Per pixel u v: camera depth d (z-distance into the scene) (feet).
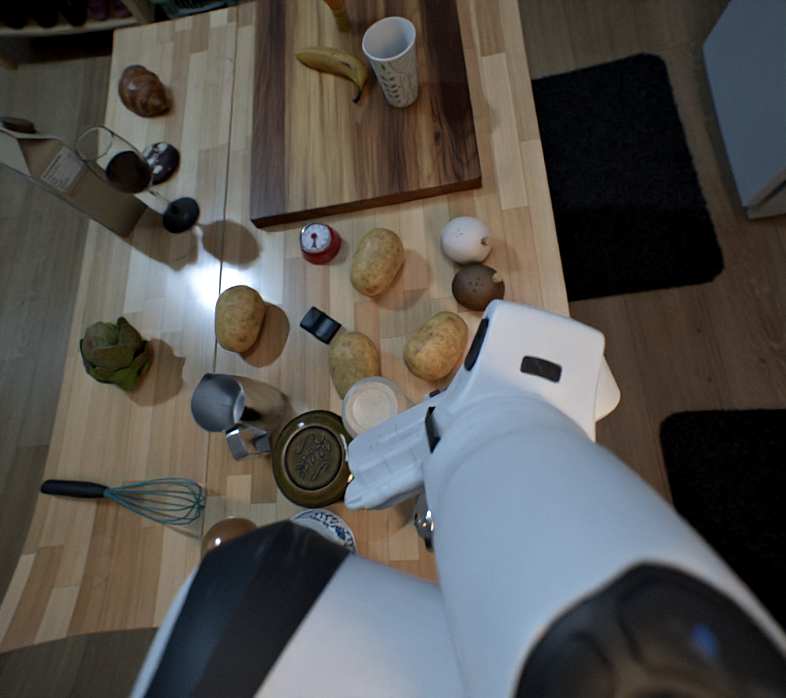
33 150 2.283
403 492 0.974
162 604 2.183
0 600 5.590
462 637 0.447
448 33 2.662
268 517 2.193
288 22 2.962
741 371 4.607
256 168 2.680
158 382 2.526
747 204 4.663
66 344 6.472
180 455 2.378
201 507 2.242
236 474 2.286
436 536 0.601
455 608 0.476
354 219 2.559
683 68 5.663
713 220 5.020
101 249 2.879
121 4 7.373
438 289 2.337
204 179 2.867
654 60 5.728
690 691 0.358
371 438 1.170
